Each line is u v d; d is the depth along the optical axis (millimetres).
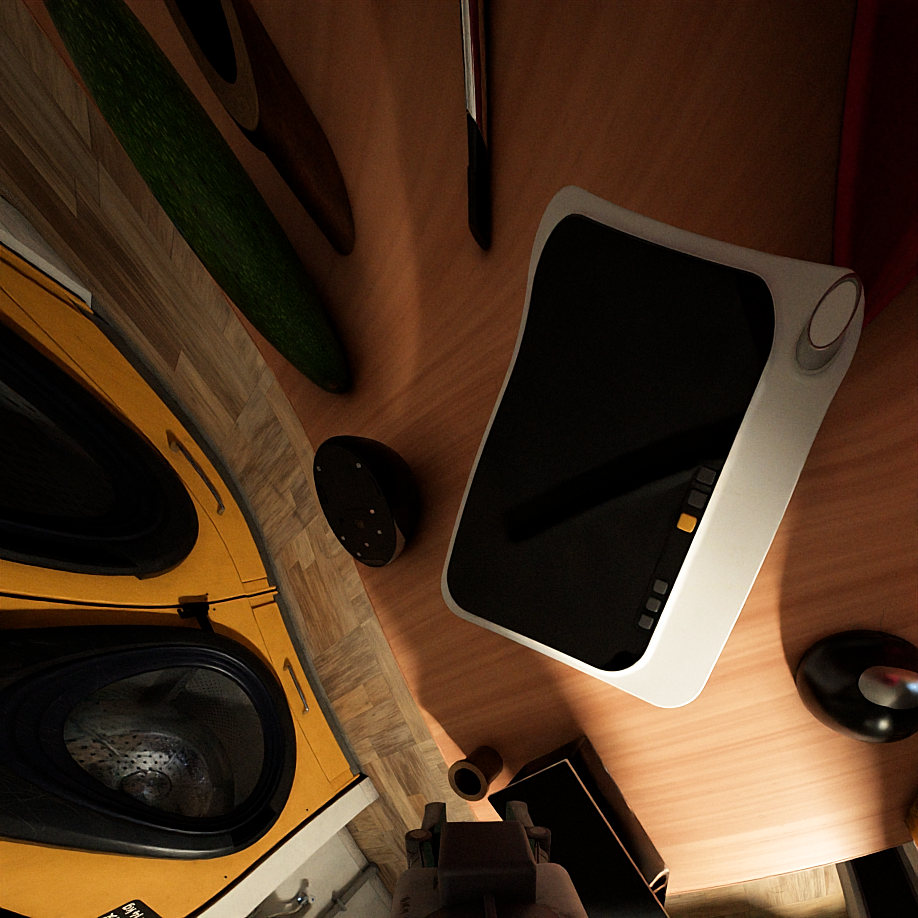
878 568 229
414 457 275
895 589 231
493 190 195
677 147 174
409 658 357
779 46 164
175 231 901
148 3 220
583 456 199
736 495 190
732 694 298
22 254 984
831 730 287
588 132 180
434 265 213
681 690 244
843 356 144
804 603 257
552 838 318
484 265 206
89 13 187
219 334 960
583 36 175
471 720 367
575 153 183
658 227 147
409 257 215
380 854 1754
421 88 194
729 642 283
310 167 203
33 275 976
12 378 846
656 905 321
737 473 184
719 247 144
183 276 932
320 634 1334
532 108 184
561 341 170
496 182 194
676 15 168
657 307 153
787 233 173
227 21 185
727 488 189
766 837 340
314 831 1270
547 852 230
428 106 195
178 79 197
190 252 907
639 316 156
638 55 172
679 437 180
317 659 1386
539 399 189
